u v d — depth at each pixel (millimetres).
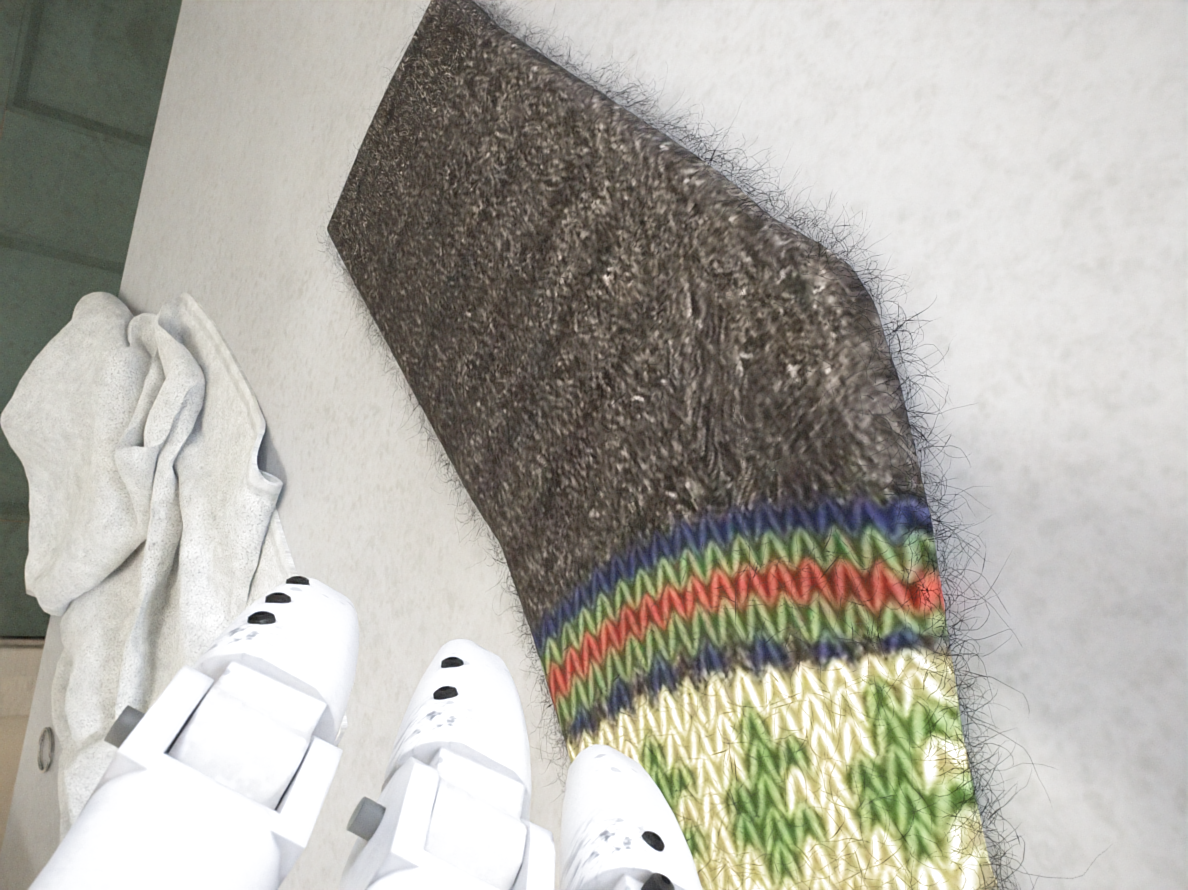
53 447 572
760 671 212
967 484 199
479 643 314
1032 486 189
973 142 207
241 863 63
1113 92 186
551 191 290
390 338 352
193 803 64
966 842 179
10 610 938
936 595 192
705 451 232
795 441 214
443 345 324
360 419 390
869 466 200
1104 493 179
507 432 291
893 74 224
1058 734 180
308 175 456
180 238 581
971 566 196
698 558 229
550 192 290
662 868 92
